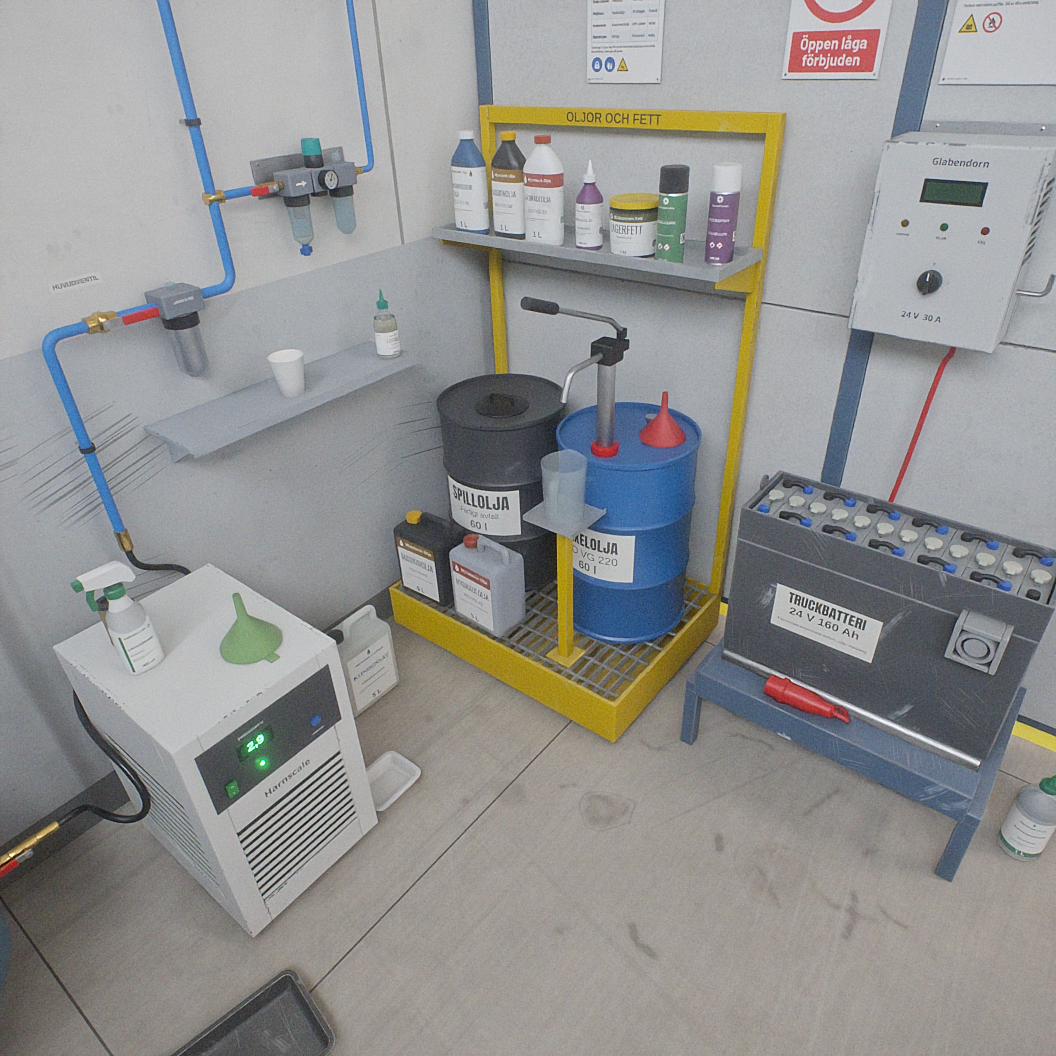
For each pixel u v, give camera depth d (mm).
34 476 1533
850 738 1718
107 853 1843
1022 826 1691
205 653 1507
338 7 1716
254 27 1586
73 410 1494
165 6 1392
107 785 1902
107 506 1613
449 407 2204
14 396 1458
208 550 1911
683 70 1743
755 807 1883
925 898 1673
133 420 1654
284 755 1513
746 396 1977
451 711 2187
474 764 2025
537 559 2331
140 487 1716
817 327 1818
